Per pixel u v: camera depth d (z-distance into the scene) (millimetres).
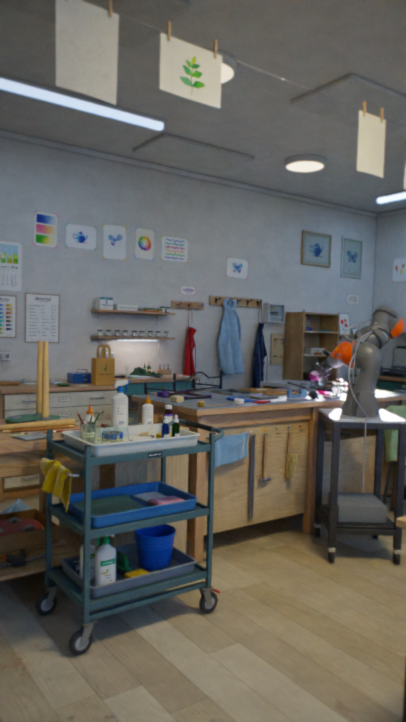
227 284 6347
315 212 7065
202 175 6034
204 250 6137
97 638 2461
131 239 5622
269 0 2870
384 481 4311
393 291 7545
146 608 2736
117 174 5490
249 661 2315
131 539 2983
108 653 2347
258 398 3728
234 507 3469
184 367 6032
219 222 6227
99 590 2396
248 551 3487
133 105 4248
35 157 5025
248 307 6543
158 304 5849
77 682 2149
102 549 2455
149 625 2579
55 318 5218
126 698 2062
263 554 3446
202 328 6189
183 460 3142
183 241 5972
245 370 6579
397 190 6502
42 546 3009
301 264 6985
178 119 4504
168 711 1997
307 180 6179
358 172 5830
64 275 5250
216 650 2389
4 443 2596
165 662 2293
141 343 5764
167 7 2895
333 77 3705
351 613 2738
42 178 5073
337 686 2164
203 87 2339
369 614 2733
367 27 3097
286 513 3730
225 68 3491
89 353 5444
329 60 3478
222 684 2159
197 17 3041
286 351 6856
